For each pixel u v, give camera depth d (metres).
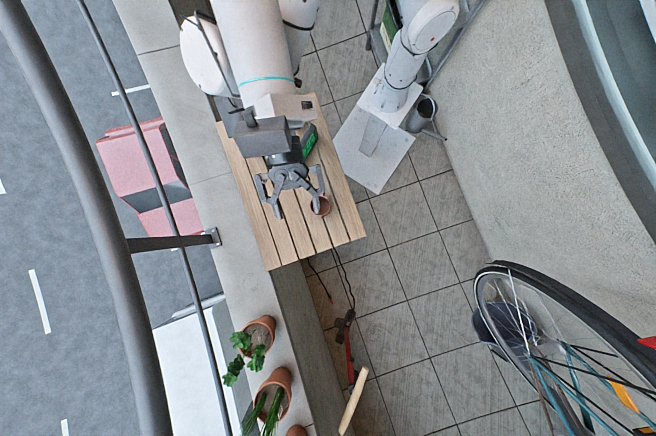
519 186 1.164
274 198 0.437
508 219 1.303
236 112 0.632
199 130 0.892
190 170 0.882
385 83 0.863
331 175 0.859
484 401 1.518
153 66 0.907
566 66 0.820
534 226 1.169
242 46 0.326
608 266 0.956
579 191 0.940
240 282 0.854
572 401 1.439
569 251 1.062
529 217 1.176
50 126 0.507
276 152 0.287
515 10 0.960
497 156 1.224
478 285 1.207
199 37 0.360
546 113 0.952
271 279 0.858
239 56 0.333
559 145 0.946
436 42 0.661
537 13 0.898
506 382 1.527
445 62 1.372
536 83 0.954
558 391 0.926
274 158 0.390
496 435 1.507
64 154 0.502
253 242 0.864
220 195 0.876
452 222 1.592
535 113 0.988
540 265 1.227
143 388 0.474
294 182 0.430
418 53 0.682
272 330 0.749
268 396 0.747
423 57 0.727
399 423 1.508
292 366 0.835
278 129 0.267
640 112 0.761
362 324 1.544
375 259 1.575
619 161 0.778
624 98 0.765
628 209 0.838
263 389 0.750
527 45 0.949
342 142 1.615
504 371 1.530
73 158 0.503
